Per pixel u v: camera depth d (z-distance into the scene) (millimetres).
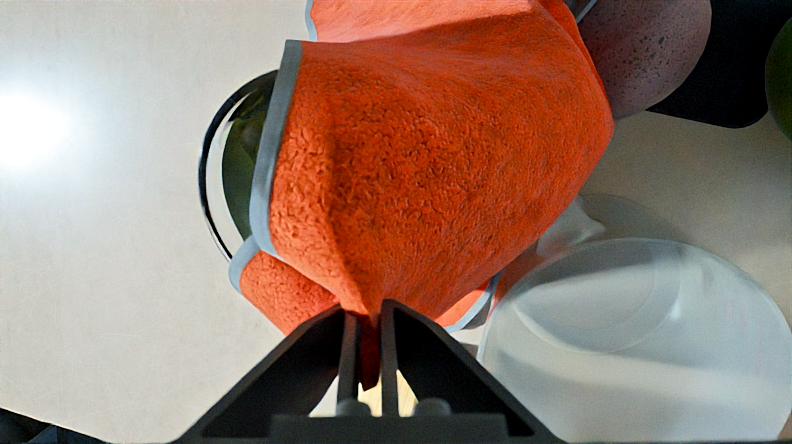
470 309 291
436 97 129
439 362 103
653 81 198
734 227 259
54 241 350
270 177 109
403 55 152
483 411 95
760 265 261
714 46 237
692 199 259
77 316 363
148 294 345
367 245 107
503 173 138
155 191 323
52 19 308
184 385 359
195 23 290
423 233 120
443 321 301
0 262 366
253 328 335
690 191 259
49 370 383
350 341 95
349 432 52
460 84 140
